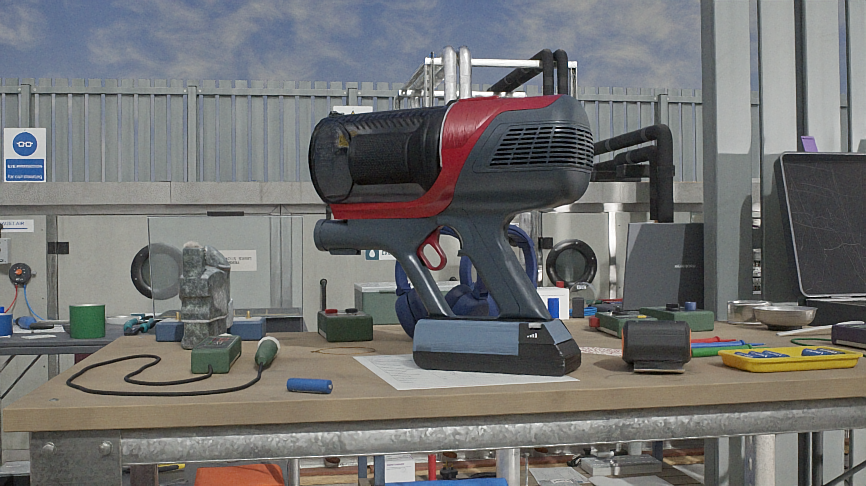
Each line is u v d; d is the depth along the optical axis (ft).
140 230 12.277
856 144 7.304
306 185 12.482
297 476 7.141
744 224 7.141
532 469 8.856
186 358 4.141
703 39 7.403
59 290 12.106
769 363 3.508
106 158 22.374
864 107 7.316
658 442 9.135
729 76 7.119
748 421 3.386
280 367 3.831
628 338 3.533
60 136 22.191
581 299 7.549
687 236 7.518
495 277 3.656
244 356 4.203
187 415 2.990
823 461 7.261
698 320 5.086
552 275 13.202
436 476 8.666
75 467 2.977
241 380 3.479
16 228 12.012
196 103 22.586
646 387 3.253
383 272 12.823
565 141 3.445
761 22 7.165
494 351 3.594
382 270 12.820
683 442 13.698
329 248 4.001
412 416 3.113
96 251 12.184
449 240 12.976
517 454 7.974
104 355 4.261
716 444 7.135
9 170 21.705
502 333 3.581
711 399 3.293
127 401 3.026
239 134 22.905
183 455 3.050
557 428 3.264
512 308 3.628
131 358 4.133
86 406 2.940
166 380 3.485
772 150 7.180
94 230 12.179
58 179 22.186
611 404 3.230
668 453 13.283
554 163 3.402
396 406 3.104
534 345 3.525
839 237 6.726
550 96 3.540
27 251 12.037
